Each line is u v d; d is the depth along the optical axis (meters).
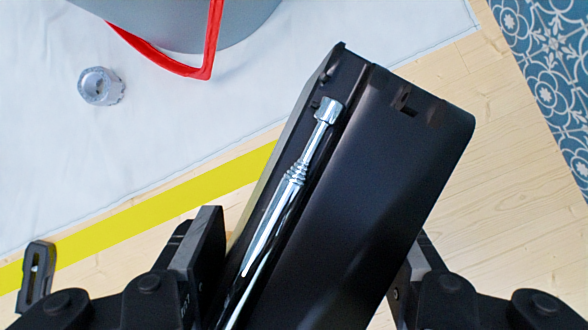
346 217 0.084
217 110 0.449
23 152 0.488
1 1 0.490
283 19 0.435
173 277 0.082
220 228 0.118
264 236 0.084
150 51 0.445
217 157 0.450
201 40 0.396
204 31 0.374
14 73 0.488
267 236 0.084
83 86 0.438
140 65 0.454
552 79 0.355
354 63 0.087
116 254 0.472
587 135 0.342
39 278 0.472
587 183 0.374
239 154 0.446
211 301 0.095
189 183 0.456
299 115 0.090
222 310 0.087
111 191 0.469
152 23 0.331
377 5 0.419
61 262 0.483
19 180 0.490
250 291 0.086
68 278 0.482
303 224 0.084
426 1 0.412
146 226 0.465
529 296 0.076
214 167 0.451
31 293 0.490
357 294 0.087
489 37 0.403
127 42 0.446
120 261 0.471
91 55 0.472
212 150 0.450
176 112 0.455
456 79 0.409
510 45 0.396
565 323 0.069
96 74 0.438
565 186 0.394
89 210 0.475
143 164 0.464
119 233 0.470
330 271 0.086
